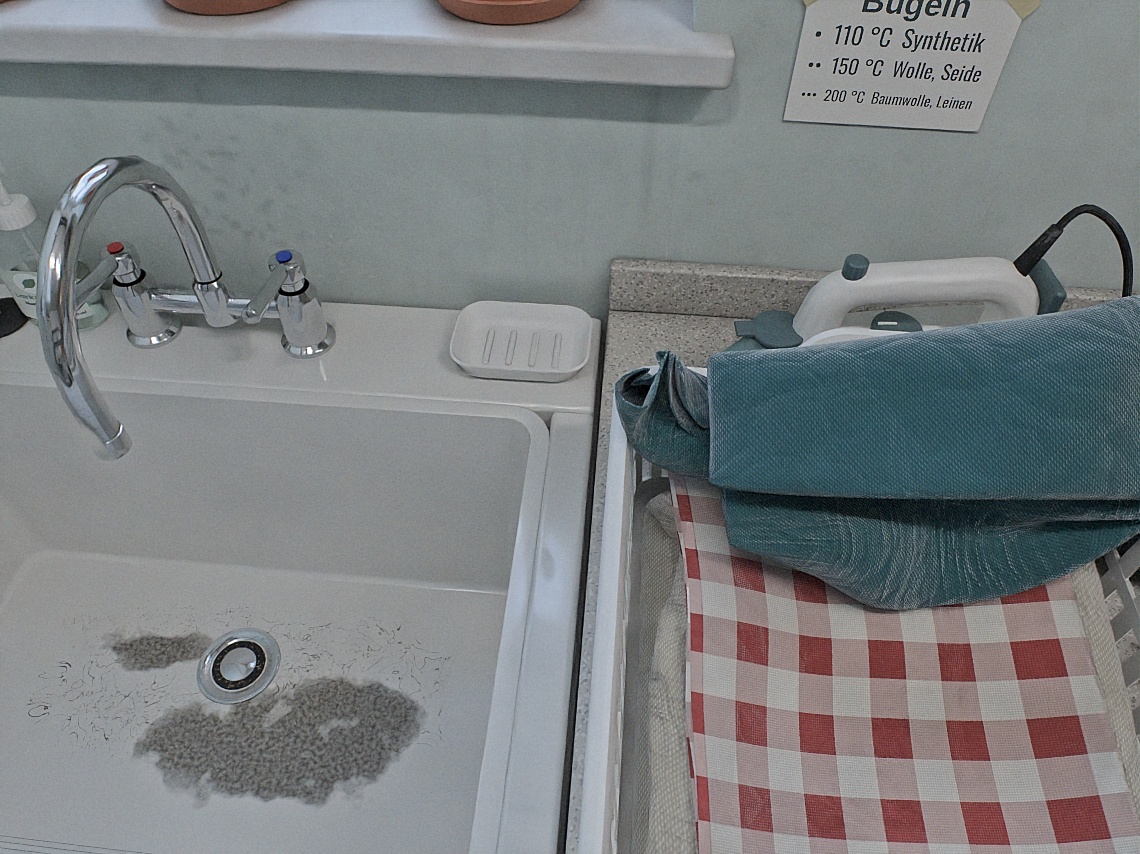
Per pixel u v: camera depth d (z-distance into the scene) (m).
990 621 0.485
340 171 0.691
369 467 0.757
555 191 0.689
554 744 0.509
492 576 0.870
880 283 0.566
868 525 0.465
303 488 0.789
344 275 0.775
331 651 0.833
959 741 0.462
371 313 0.784
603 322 0.792
